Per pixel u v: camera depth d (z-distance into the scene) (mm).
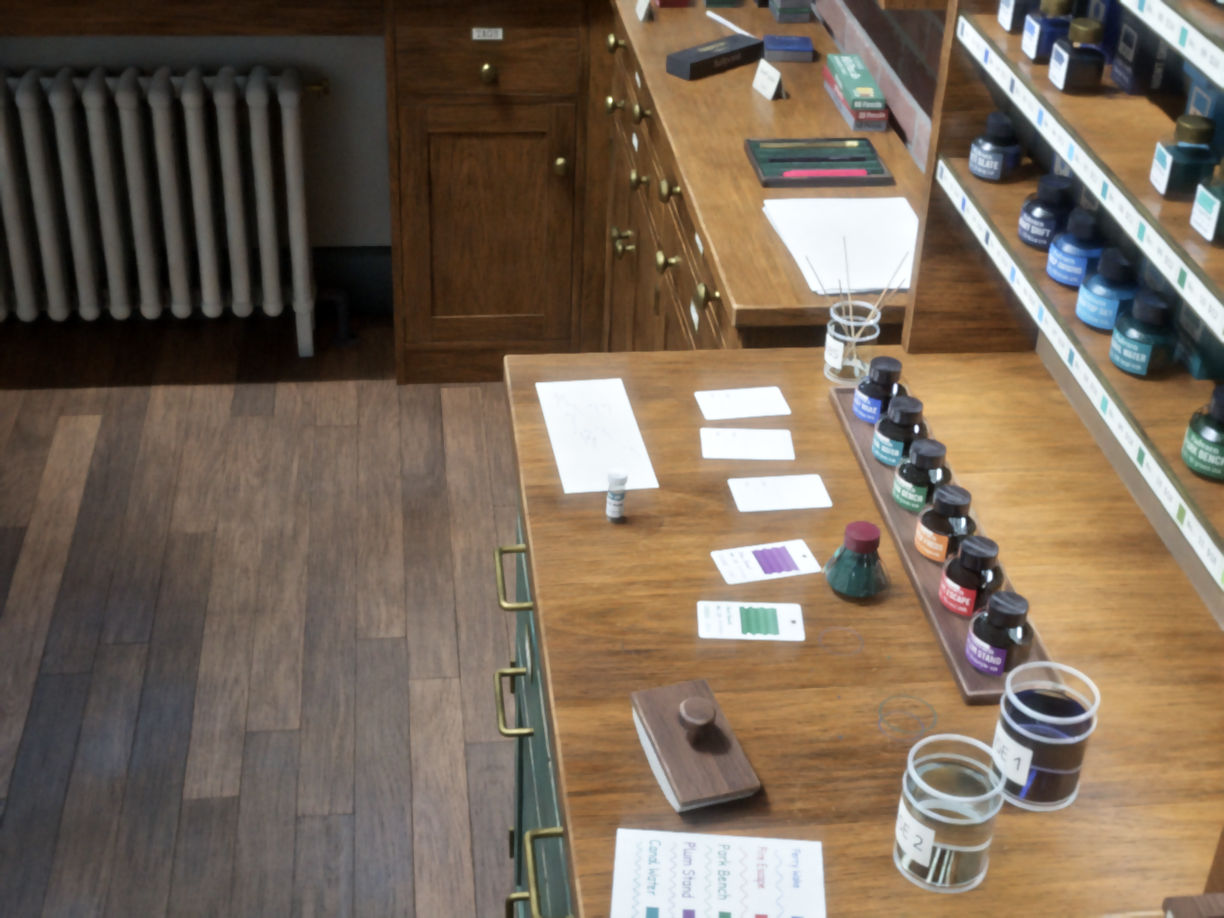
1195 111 1406
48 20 3131
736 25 2853
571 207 3448
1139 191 1352
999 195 1715
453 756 2661
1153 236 1286
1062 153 1456
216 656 2843
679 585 1535
